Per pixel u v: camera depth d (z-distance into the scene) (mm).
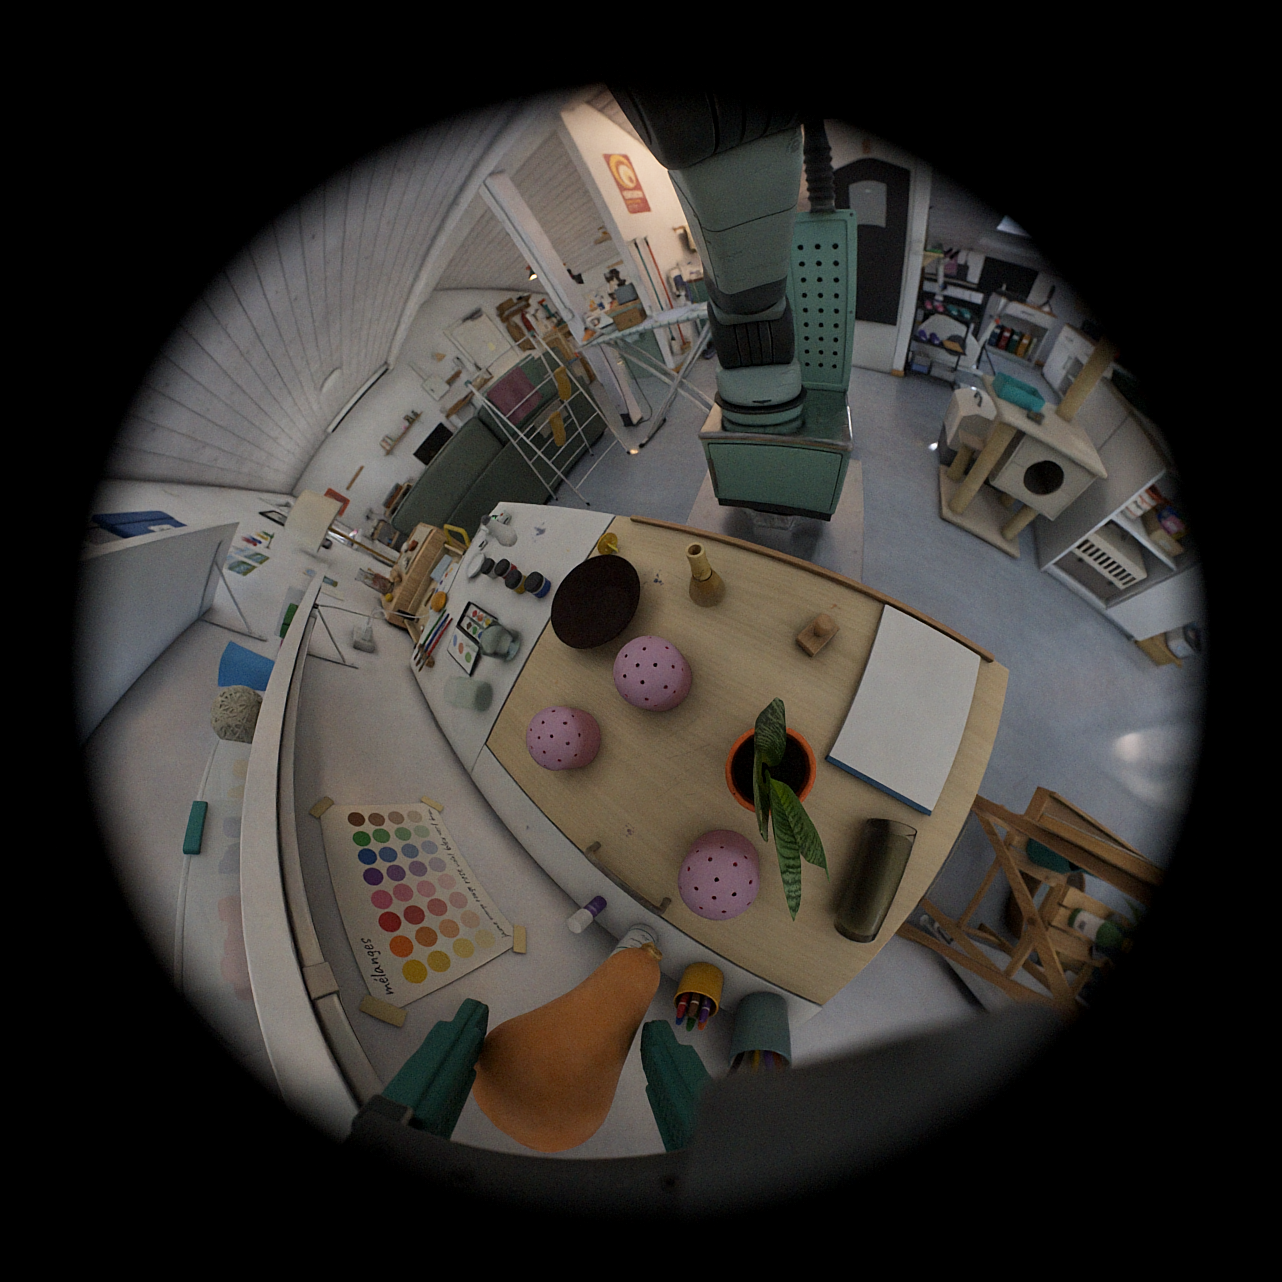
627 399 1713
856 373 1230
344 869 165
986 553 683
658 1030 54
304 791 196
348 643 600
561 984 200
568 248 1313
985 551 686
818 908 229
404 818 308
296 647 176
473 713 559
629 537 515
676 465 1575
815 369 272
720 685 372
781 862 148
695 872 241
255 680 172
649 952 97
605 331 945
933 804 202
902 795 226
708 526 589
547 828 411
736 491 463
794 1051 129
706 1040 157
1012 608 584
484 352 2592
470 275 1324
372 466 2415
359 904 144
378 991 78
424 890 225
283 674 137
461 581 756
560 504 1931
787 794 219
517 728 493
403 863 239
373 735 411
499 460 1496
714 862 240
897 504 947
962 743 209
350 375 1072
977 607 686
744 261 78
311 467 1664
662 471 1605
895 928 169
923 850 194
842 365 239
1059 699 379
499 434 1420
